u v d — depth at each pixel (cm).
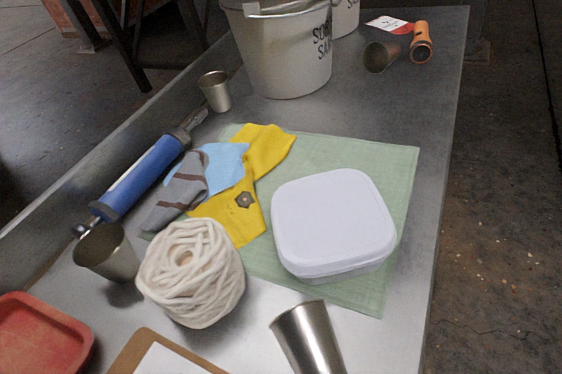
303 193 43.9
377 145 58.1
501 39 240.1
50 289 49.1
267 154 59.7
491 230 135.6
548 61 210.8
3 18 609.5
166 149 62.1
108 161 59.6
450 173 160.7
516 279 120.2
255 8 58.5
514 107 185.9
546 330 107.4
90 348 40.2
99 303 45.9
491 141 170.7
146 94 281.2
